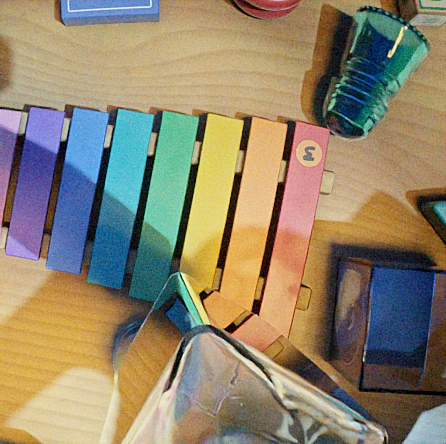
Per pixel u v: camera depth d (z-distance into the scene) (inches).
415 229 15.40
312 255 16.06
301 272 15.42
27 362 17.96
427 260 15.49
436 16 13.19
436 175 15.00
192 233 15.72
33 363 17.93
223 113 15.76
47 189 16.12
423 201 15.21
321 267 16.08
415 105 14.73
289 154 15.66
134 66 15.91
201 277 15.89
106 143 15.84
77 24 15.78
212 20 15.29
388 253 15.66
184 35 15.51
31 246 16.48
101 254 16.21
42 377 17.97
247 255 15.58
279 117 15.52
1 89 16.61
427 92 14.59
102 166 16.58
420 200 15.22
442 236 15.03
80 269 16.40
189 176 16.24
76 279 17.28
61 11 15.23
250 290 15.73
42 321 17.66
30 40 16.21
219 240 15.64
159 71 15.82
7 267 17.54
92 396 17.82
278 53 15.17
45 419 18.19
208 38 15.42
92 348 17.57
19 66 16.40
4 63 16.45
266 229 15.37
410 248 15.52
